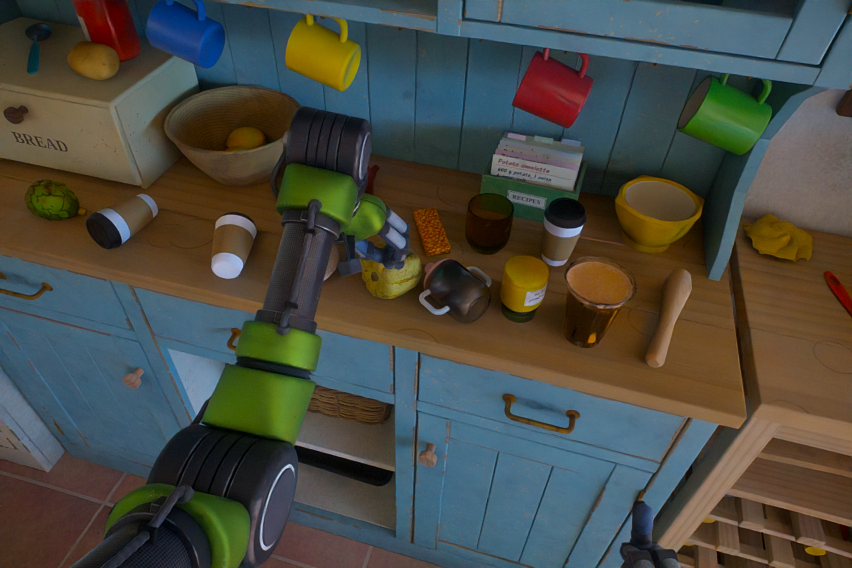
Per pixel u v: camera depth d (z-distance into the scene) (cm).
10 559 147.5
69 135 105.1
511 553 133.2
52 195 99.9
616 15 68.3
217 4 109.3
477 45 101.4
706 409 80.2
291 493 51.7
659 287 96.6
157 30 92.7
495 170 105.5
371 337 89.6
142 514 39.4
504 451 105.0
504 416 97.6
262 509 45.9
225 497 45.5
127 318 108.7
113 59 100.8
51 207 99.9
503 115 108.7
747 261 101.9
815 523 109.8
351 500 151.0
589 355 85.9
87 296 107.0
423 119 113.7
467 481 116.7
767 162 103.9
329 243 58.1
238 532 42.5
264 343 52.8
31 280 108.5
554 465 103.6
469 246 102.6
